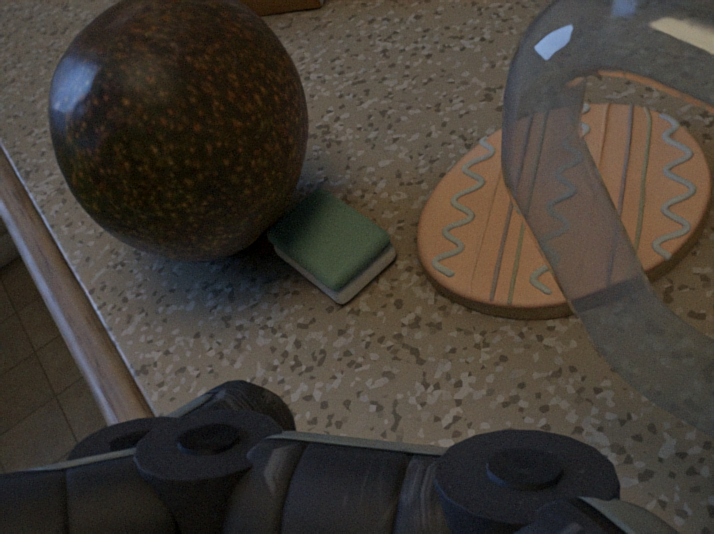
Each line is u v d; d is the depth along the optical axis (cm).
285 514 7.8
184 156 19.6
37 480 8.1
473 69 29.4
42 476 8.2
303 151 23.0
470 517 7.0
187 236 21.4
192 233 21.3
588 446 8.0
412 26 32.0
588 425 20.0
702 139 24.6
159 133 19.3
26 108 35.7
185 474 8.0
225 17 20.5
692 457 18.9
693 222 22.0
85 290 27.7
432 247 23.8
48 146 33.4
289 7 34.6
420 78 29.9
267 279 25.8
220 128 19.8
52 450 133.0
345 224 24.5
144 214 20.6
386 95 29.8
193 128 19.5
